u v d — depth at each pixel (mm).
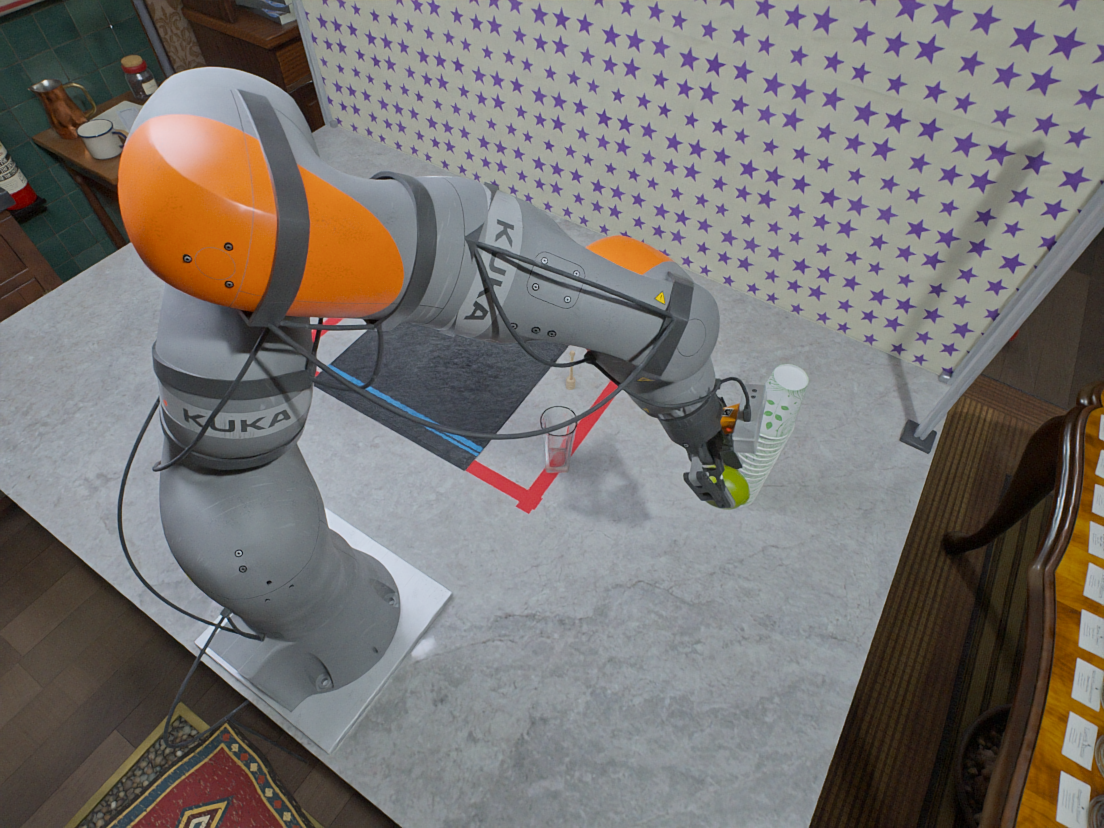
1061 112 985
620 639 1052
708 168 1386
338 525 1144
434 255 493
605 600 1091
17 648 1775
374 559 1077
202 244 398
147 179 390
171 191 387
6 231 1629
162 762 1622
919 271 1284
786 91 1189
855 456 1282
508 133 1623
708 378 702
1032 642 1109
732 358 1431
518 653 1034
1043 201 1081
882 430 1322
